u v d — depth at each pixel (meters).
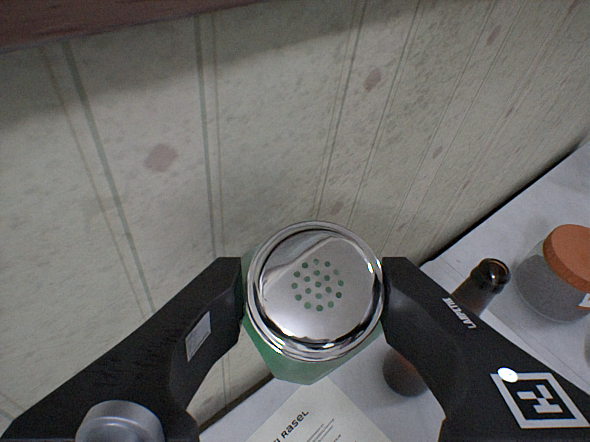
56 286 0.177
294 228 0.151
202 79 0.155
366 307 0.141
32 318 0.180
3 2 0.082
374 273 0.146
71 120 0.133
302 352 0.138
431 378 0.127
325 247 0.146
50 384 0.221
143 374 0.103
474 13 0.254
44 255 0.162
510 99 0.410
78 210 0.158
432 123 0.324
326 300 0.140
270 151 0.212
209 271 0.147
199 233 0.219
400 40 0.222
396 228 0.449
